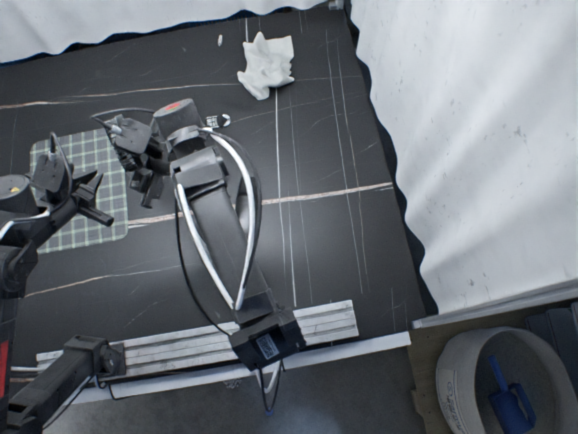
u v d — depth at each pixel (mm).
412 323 997
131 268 1057
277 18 1261
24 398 646
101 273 1054
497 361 1257
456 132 740
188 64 1219
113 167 1131
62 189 629
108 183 1119
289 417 1650
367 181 1112
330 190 1106
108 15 1185
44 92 1204
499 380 1246
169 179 1121
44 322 1021
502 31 529
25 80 1218
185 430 1640
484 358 1318
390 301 1026
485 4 549
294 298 1032
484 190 693
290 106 1176
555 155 480
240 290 523
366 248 1063
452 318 793
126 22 1218
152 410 1662
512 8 495
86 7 1125
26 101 1197
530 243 564
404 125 1028
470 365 1225
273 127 1158
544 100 486
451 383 1337
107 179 1122
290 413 1655
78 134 1161
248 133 1155
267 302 539
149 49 1237
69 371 739
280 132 1154
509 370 1305
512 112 547
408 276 1042
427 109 842
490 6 534
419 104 903
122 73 1216
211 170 582
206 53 1229
